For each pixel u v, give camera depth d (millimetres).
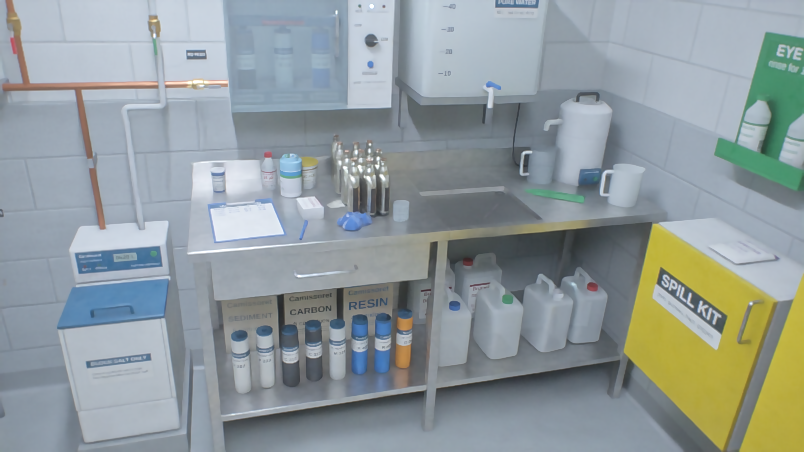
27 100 2107
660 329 2031
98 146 2230
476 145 2641
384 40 2099
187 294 2567
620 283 2661
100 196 2306
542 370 2466
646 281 2082
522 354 2531
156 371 2087
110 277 2202
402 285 2838
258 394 2247
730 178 2030
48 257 2348
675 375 1978
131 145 2151
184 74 2207
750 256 1787
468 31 2040
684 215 2251
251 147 2382
